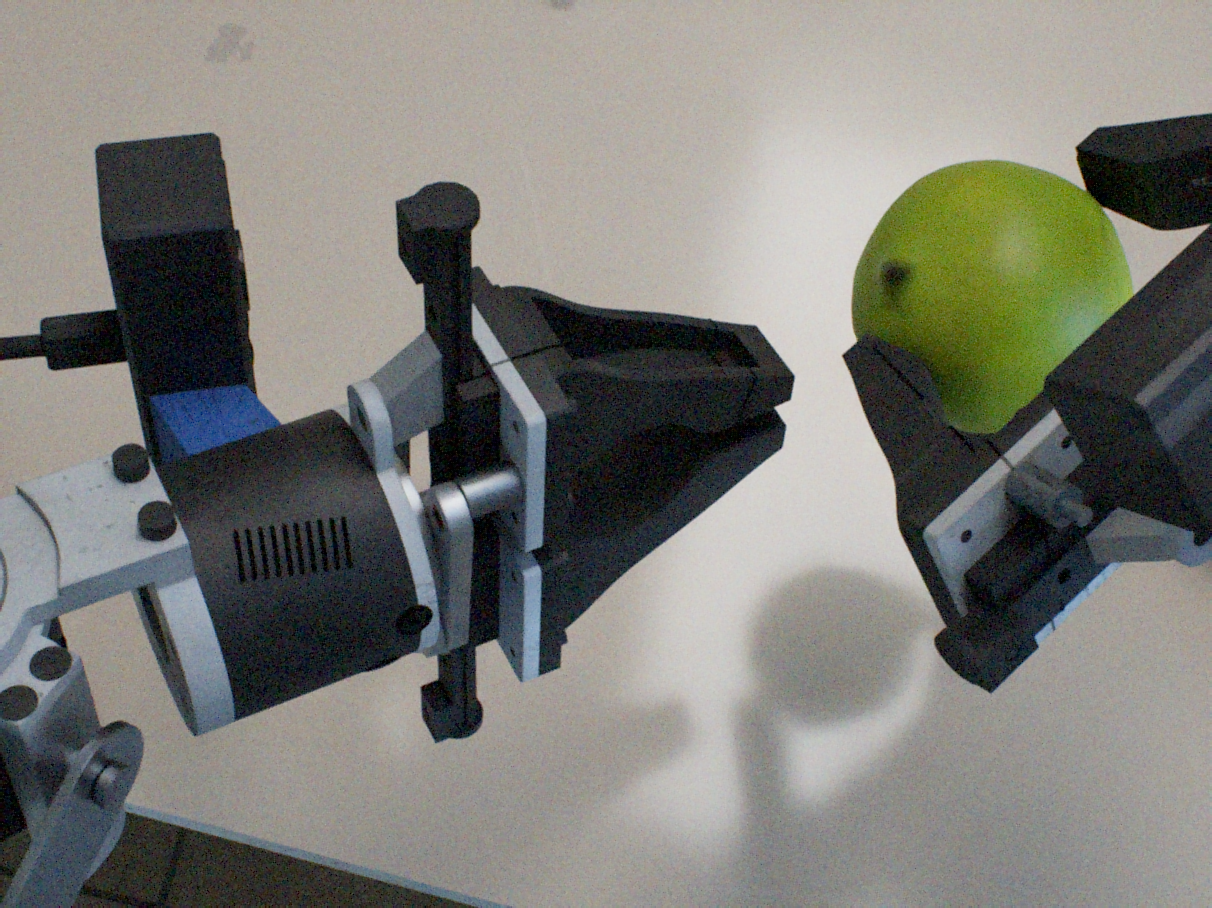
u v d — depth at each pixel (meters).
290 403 0.642
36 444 0.635
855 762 0.604
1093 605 0.623
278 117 0.679
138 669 0.610
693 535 0.629
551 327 0.414
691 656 0.615
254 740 0.603
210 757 0.601
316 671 0.396
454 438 0.401
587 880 0.590
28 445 0.635
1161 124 0.456
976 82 0.689
